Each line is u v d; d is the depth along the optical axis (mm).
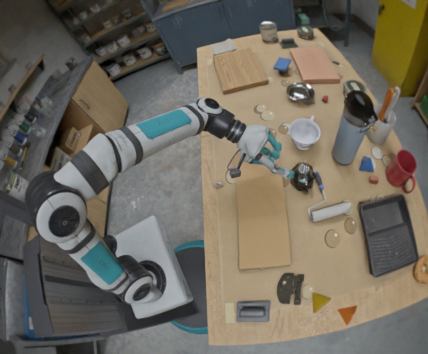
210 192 702
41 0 1444
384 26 1179
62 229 287
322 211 537
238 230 604
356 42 1945
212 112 501
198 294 1151
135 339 1349
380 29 1265
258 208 612
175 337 1289
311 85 760
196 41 2093
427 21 659
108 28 2216
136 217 1817
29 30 1411
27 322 815
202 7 1702
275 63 810
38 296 363
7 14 1055
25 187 1067
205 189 712
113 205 1956
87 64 1678
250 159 551
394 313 860
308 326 441
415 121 1312
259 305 497
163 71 2690
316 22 1840
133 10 2231
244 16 1795
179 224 1667
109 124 2025
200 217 1639
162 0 1990
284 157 671
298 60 811
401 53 1131
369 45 1863
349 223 519
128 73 3023
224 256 601
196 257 1252
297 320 460
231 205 660
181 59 2311
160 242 708
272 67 868
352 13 2027
